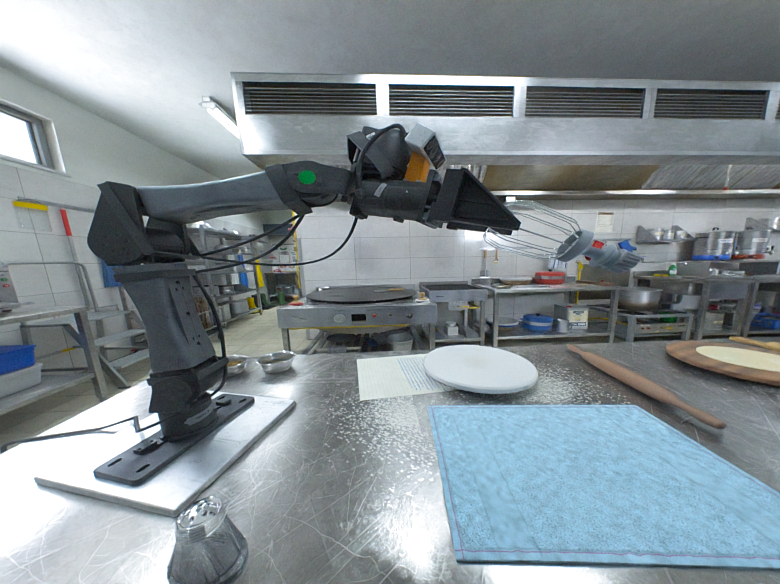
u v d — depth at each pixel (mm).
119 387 1845
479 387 484
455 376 527
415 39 1602
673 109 1710
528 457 339
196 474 314
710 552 228
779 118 1759
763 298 3154
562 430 391
